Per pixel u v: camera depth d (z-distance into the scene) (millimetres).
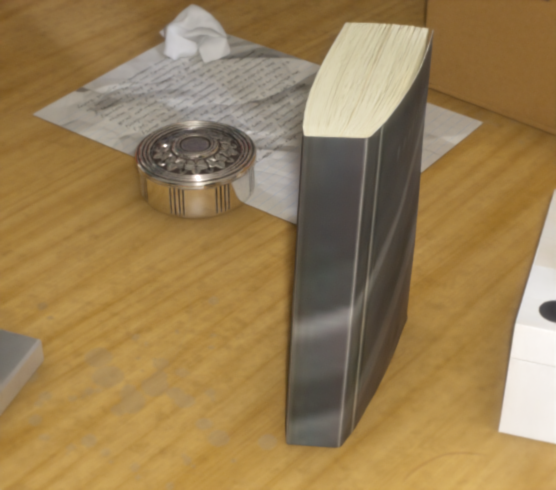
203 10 981
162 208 801
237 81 942
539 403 631
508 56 882
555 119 882
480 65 901
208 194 790
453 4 891
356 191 552
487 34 885
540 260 651
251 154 808
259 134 881
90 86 934
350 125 545
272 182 833
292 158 857
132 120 895
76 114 901
